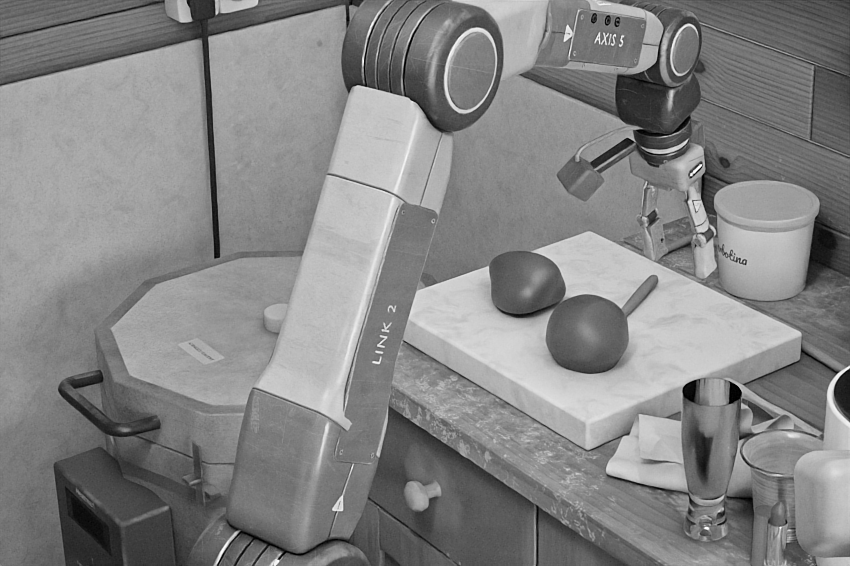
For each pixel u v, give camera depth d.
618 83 1.503
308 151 3.007
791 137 2.279
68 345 2.868
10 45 2.670
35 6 2.672
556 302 2.109
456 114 1.239
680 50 1.456
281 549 1.246
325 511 1.241
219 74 2.863
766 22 2.260
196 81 2.843
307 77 2.958
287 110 2.957
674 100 1.481
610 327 1.964
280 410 1.238
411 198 1.237
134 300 2.635
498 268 2.116
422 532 2.111
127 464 2.477
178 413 2.380
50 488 2.936
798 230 2.166
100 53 2.757
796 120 2.264
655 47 1.441
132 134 2.810
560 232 2.668
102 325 2.569
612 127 2.513
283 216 3.021
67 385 2.461
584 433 1.907
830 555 0.860
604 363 1.971
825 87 2.211
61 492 2.535
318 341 1.238
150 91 2.803
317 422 1.223
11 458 2.877
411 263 1.253
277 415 1.239
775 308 2.187
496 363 2.009
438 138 1.243
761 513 1.706
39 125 2.715
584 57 1.366
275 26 2.892
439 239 2.923
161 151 2.849
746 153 2.349
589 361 1.964
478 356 2.025
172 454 2.417
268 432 1.242
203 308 2.609
